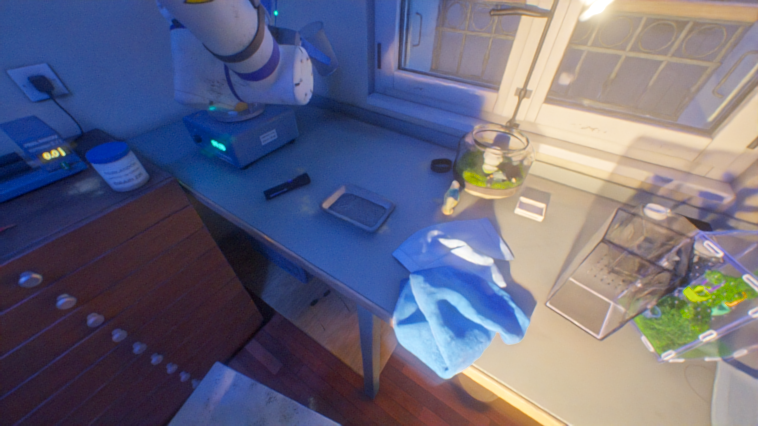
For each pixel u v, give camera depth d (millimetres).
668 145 667
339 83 1090
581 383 436
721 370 447
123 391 831
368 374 965
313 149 946
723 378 439
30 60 756
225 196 760
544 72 720
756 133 578
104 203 646
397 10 841
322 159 901
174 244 787
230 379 464
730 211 656
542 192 787
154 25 942
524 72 735
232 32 345
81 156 791
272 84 468
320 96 1178
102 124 929
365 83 1022
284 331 1376
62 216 613
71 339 663
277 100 500
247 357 1286
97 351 724
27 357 606
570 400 419
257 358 1283
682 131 647
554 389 430
